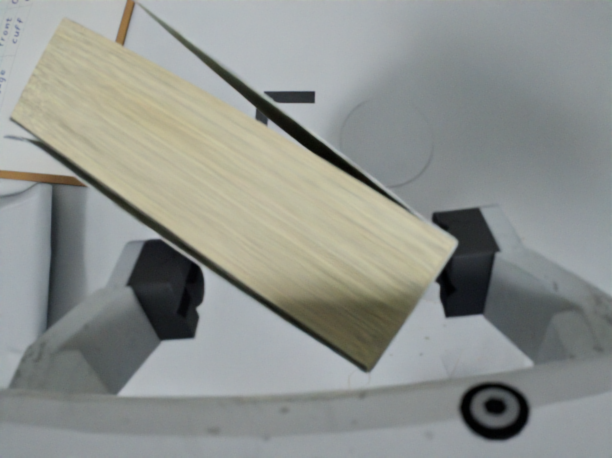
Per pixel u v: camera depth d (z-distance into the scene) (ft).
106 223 1.099
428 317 0.993
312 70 1.082
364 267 0.256
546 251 0.978
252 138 0.276
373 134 1.049
